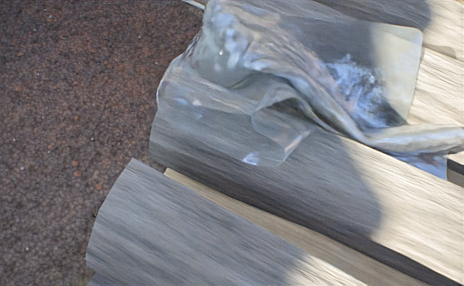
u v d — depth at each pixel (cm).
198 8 191.6
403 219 35.1
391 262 38.5
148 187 31.8
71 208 135.2
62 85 159.0
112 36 175.2
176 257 30.8
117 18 180.9
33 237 128.8
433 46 49.9
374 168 35.2
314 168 35.6
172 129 37.0
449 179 48.4
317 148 35.7
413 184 34.8
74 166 142.8
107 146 148.5
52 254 127.1
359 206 35.5
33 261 125.3
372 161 35.2
